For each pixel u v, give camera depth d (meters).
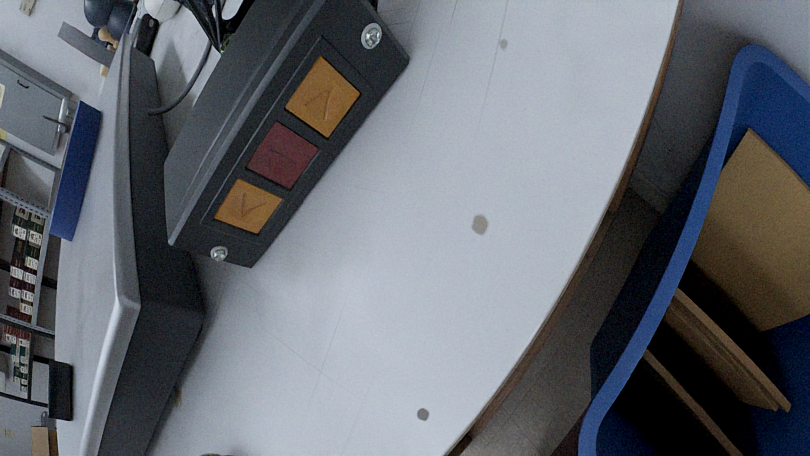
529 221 0.081
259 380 0.126
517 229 0.083
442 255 0.094
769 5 0.128
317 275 0.122
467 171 0.097
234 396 0.133
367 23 0.103
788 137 0.138
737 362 0.214
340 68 0.107
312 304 0.120
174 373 0.147
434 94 0.111
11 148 1.535
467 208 0.094
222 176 0.109
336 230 0.122
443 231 0.096
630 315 0.321
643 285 0.337
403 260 0.102
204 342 0.157
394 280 0.102
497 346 0.077
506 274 0.081
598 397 0.201
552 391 0.683
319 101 0.113
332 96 0.114
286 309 0.127
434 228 0.099
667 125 0.419
